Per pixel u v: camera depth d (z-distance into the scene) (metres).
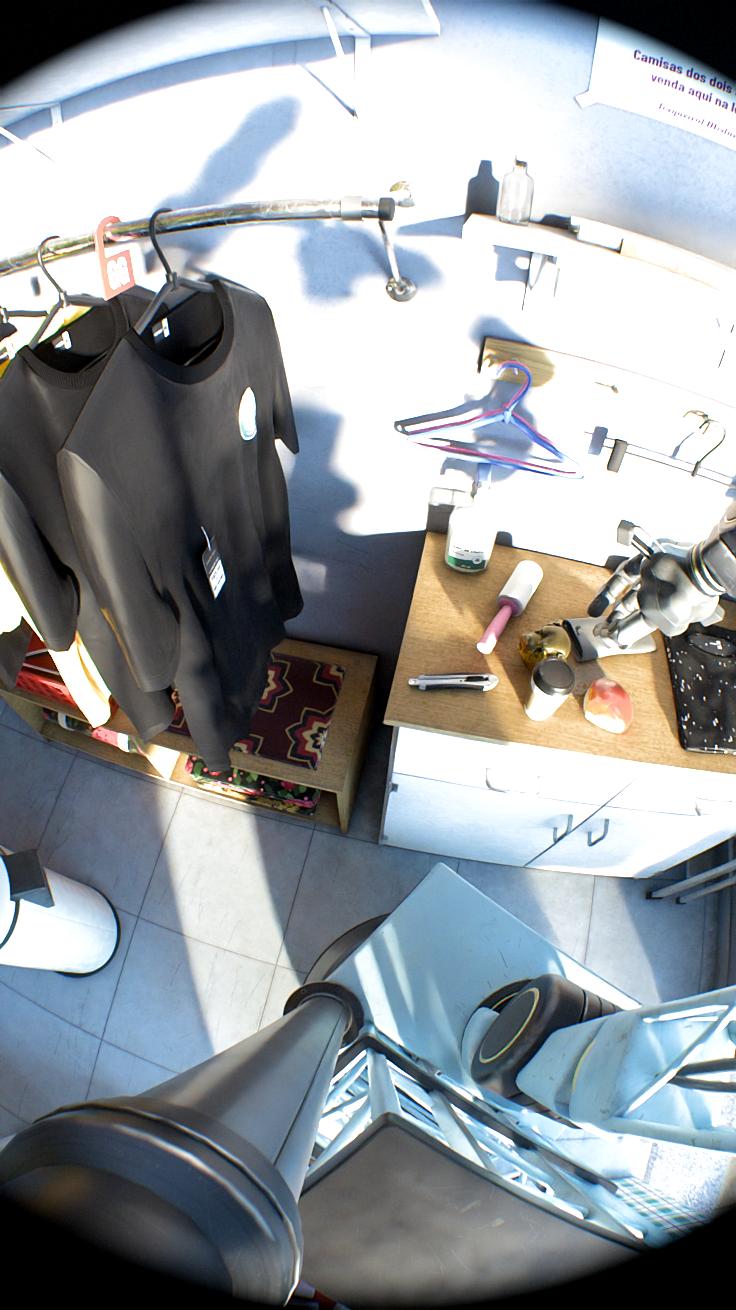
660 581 0.493
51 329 0.574
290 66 0.357
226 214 0.353
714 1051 0.197
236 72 0.364
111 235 0.370
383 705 1.662
